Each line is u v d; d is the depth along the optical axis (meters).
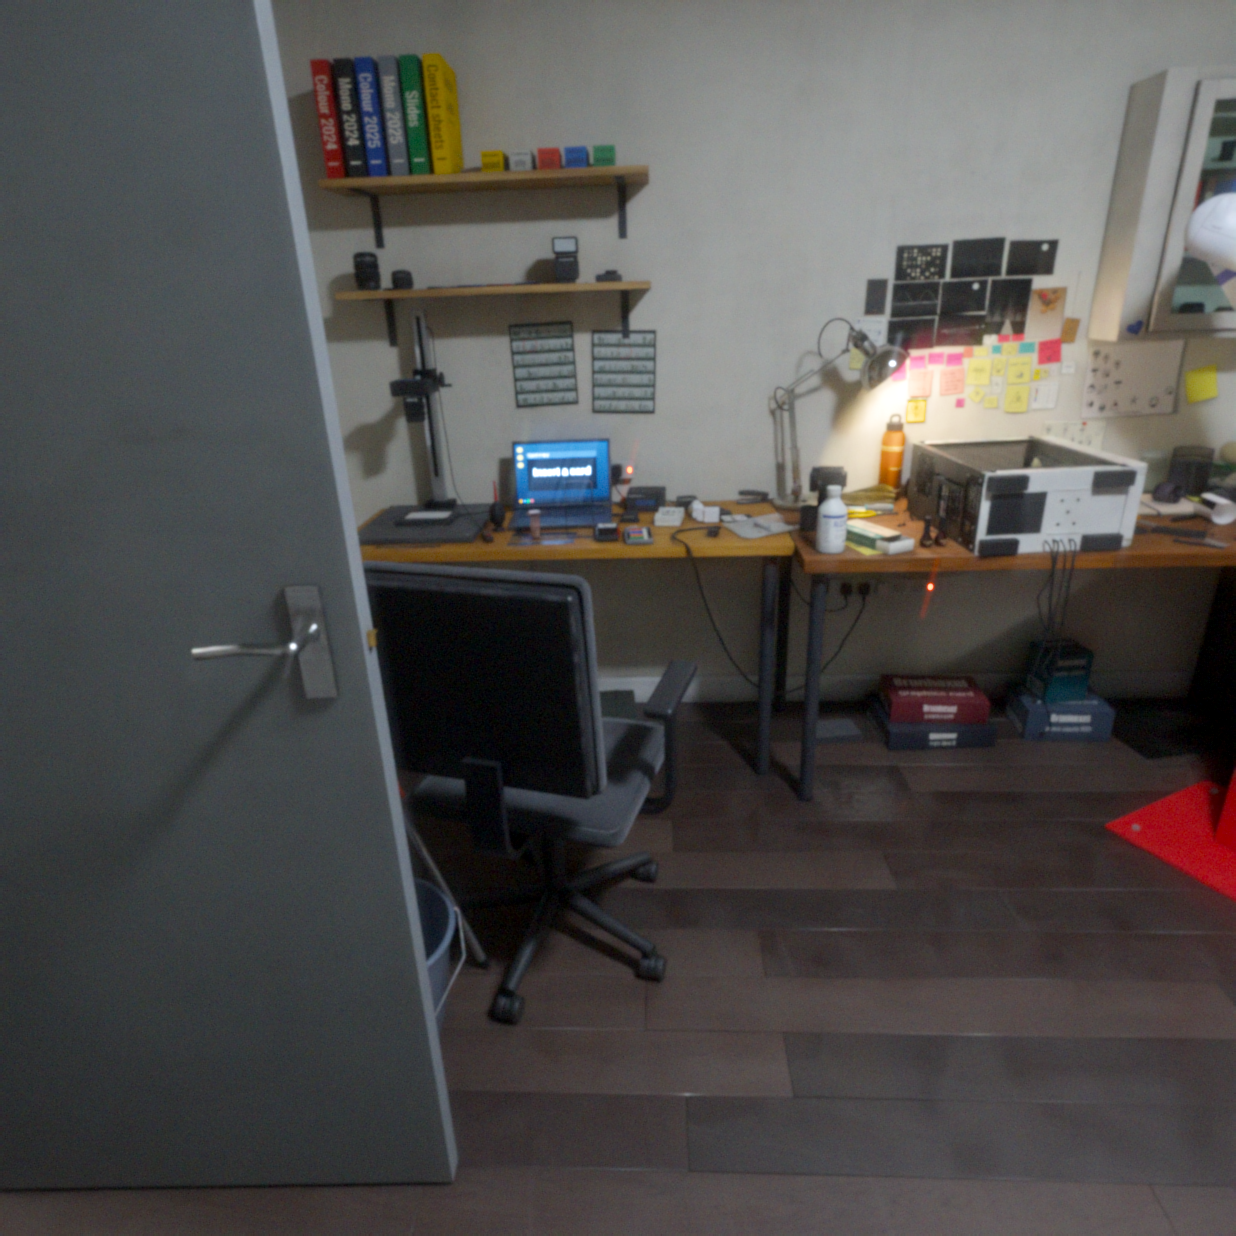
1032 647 2.644
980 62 2.175
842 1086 1.503
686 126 2.262
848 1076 1.522
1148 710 2.759
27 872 1.121
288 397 0.874
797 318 2.438
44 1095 1.288
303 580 0.954
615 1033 1.628
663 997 1.706
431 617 1.338
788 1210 1.305
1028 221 2.312
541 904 1.818
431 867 1.712
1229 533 2.107
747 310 2.436
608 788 1.624
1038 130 2.228
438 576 1.333
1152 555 1.986
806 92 2.219
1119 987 1.692
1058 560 2.001
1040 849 2.108
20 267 0.829
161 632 0.981
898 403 2.518
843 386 2.506
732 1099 1.486
